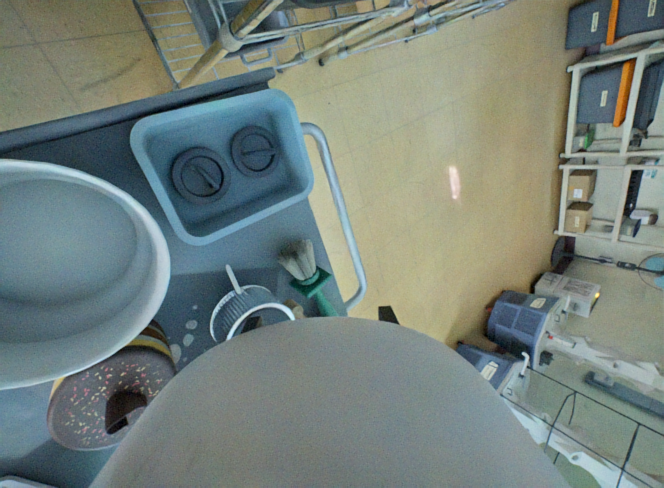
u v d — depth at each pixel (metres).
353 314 1.690
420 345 0.052
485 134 2.158
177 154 0.286
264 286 0.380
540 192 3.068
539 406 2.636
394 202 1.702
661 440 2.241
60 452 0.284
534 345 2.383
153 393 0.249
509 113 2.311
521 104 2.400
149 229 0.211
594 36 2.489
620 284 3.494
